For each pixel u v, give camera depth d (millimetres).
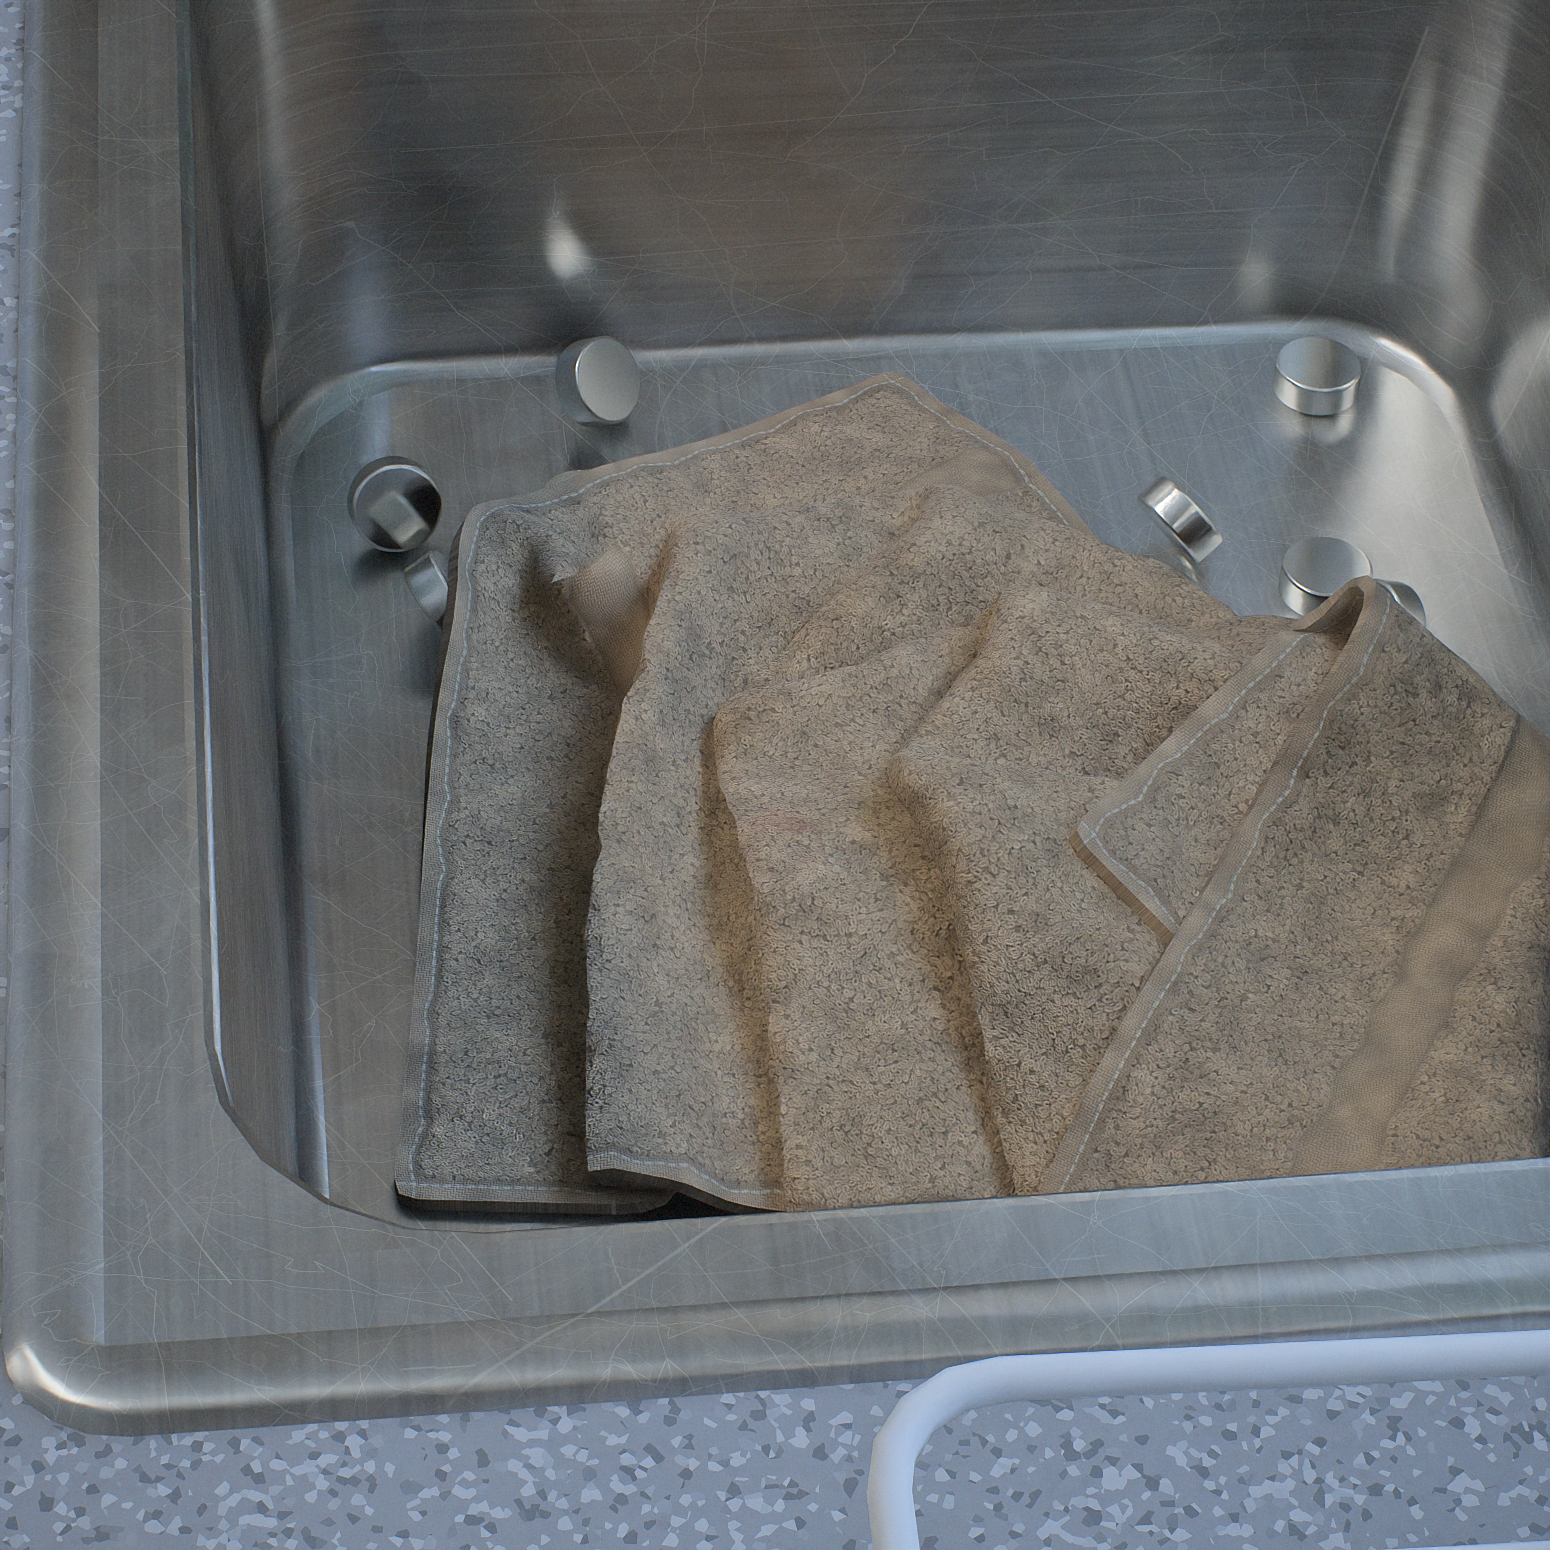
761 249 1146
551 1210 942
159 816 790
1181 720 999
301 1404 692
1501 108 1115
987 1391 552
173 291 905
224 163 1058
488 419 1143
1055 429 1150
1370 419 1159
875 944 964
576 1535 679
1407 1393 707
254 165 1082
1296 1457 696
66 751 800
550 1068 969
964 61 1112
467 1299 710
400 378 1153
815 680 1018
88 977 759
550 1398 697
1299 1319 713
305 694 1062
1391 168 1147
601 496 1099
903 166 1133
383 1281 712
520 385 1154
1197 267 1168
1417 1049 940
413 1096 961
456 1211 942
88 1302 706
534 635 1065
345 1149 954
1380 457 1147
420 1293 711
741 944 985
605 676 1060
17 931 766
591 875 1014
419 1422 694
